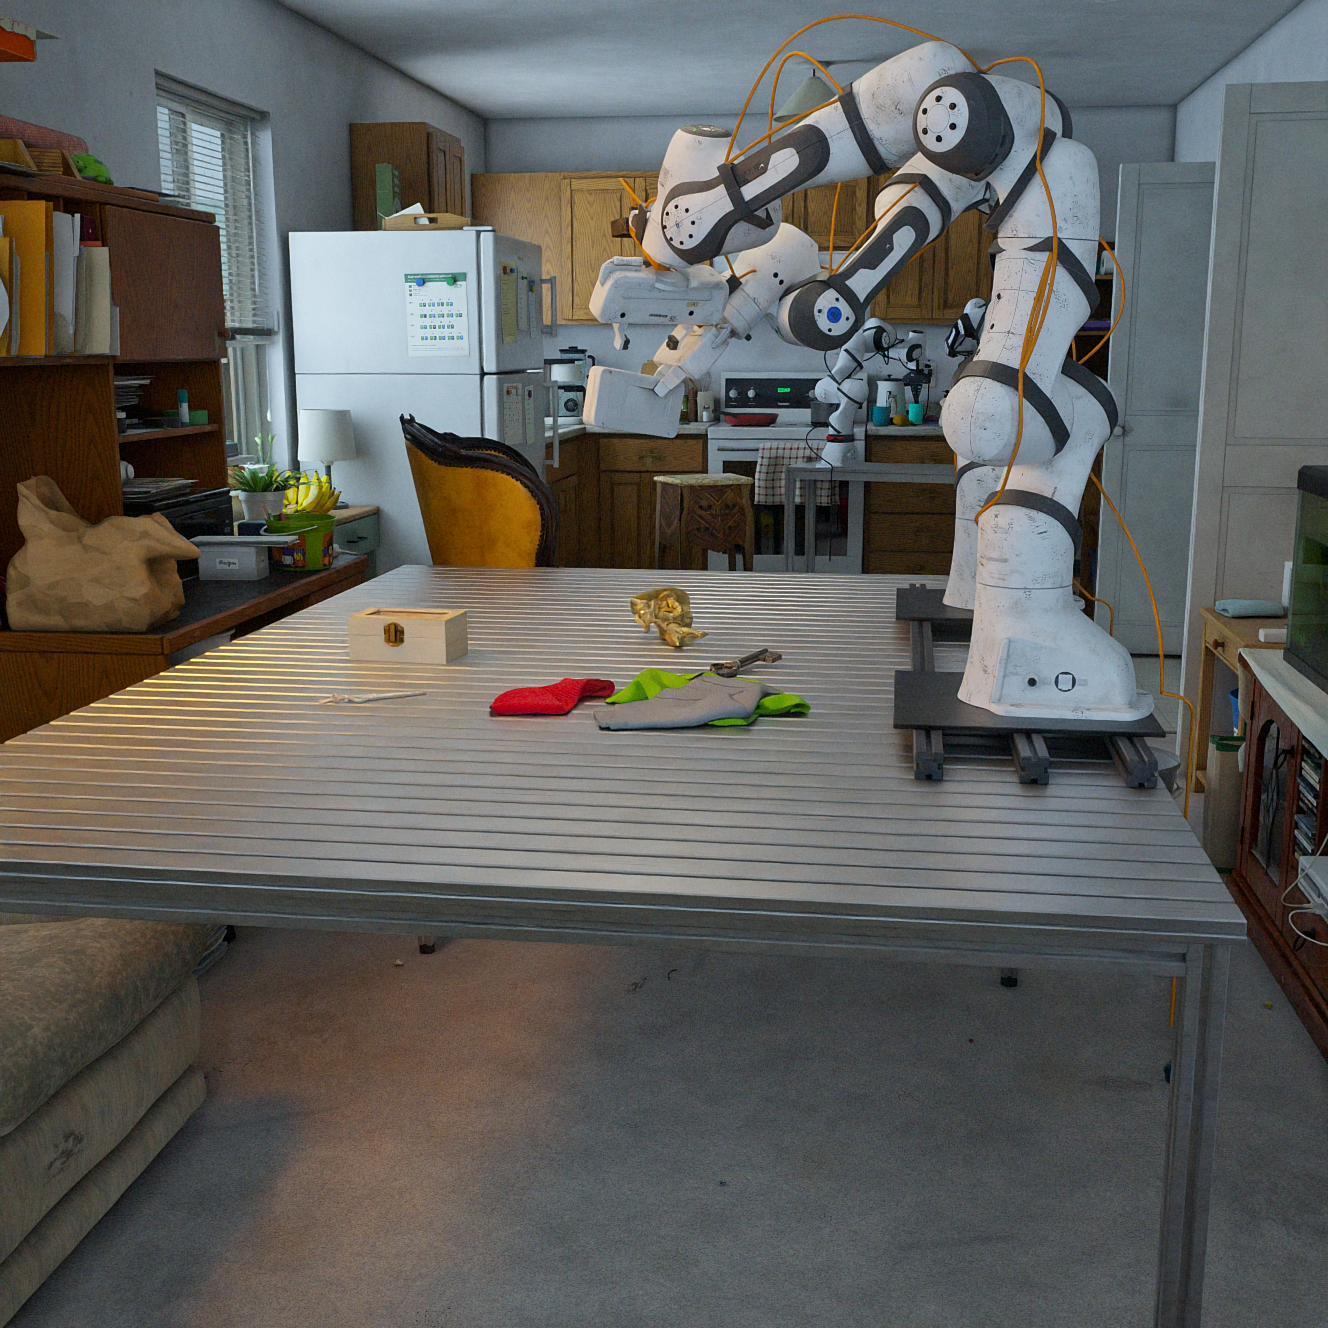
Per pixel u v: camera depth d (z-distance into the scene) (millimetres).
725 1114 2679
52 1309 2138
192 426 3953
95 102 4105
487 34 5843
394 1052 2914
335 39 5858
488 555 3335
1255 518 4544
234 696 2031
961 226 7520
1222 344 4467
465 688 2077
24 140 3473
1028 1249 2278
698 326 2288
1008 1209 2384
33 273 3092
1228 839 3871
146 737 1824
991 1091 2761
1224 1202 2403
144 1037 2391
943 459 7480
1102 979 3248
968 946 1289
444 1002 3136
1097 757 1728
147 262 3626
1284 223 4371
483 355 5376
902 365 8004
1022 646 1772
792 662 2246
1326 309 4393
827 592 2882
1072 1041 2959
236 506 5073
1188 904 1274
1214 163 6154
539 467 6064
